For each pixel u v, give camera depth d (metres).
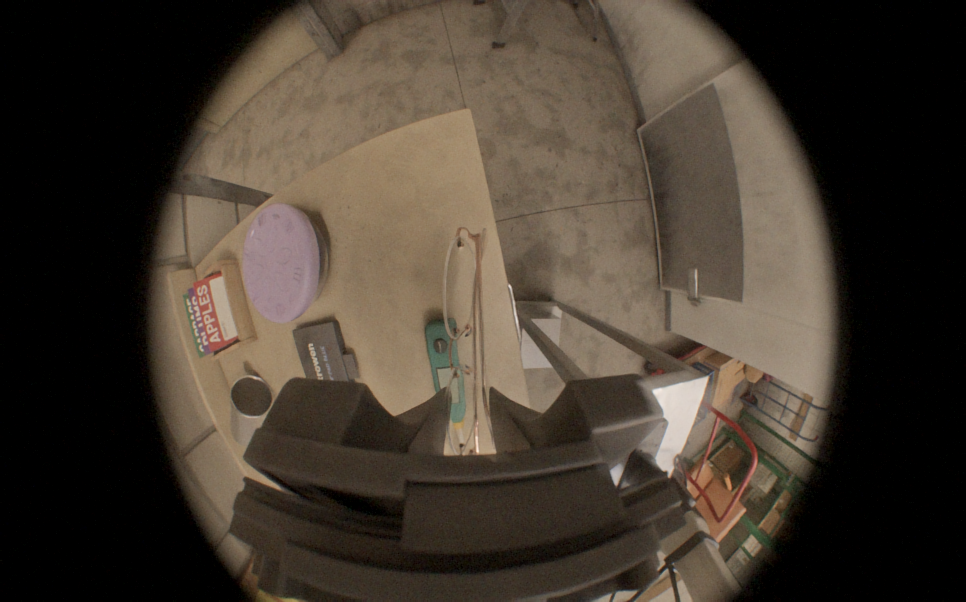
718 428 1.772
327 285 0.230
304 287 0.165
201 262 0.185
